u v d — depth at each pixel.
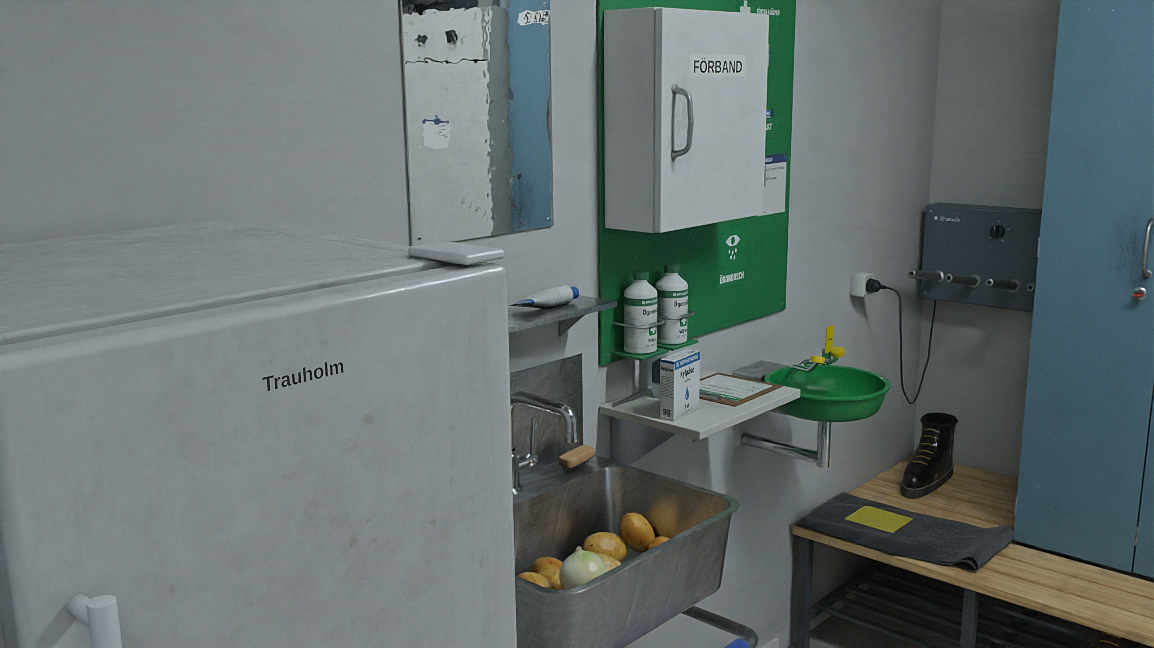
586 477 2.155
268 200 1.647
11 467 0.817
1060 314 2.708
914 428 3.583
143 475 0.898
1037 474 2.820
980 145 3.269
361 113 1.751
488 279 1.162
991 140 3.244
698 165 2.192
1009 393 3.343
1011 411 3.349
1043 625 2.994
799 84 2.734
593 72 2.152
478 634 1.232
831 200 2.944
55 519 0.848
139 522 0.901
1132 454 2.649
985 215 3.204
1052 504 2.807
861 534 2.906
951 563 2.745
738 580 2.869
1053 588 2.641
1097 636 2.737
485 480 1.204
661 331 2.361
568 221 2.161
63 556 0.857
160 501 0.913
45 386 0.827
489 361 1.181
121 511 0.888
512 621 1.273
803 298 2.908
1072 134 2.613
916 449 3.316
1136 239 2.556
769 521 2.947
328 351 1.019
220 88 1.562
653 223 2.142
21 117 1.366
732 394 2.370
